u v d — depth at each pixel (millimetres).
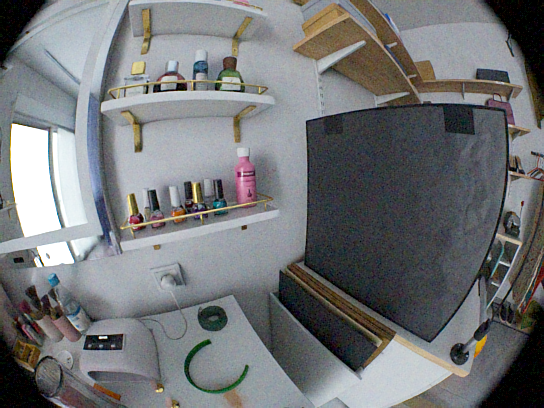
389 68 391
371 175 317
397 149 251
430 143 187
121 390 94
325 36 305
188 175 364
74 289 218
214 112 322
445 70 574
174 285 351
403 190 256
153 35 215
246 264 498
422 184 218
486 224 103
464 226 145
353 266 391
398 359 212
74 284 220
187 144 347
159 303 372
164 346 260
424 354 147
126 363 135
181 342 284
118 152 267
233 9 200
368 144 307
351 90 595
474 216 126
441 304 167
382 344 215
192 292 422
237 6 196
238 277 493
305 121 499
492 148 79
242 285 507
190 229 272
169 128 317
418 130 202
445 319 147
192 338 303
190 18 201
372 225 332
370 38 262
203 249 418
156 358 212
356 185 357
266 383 200
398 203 269
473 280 113
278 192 502
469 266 127
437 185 191
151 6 120
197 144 359
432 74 615
